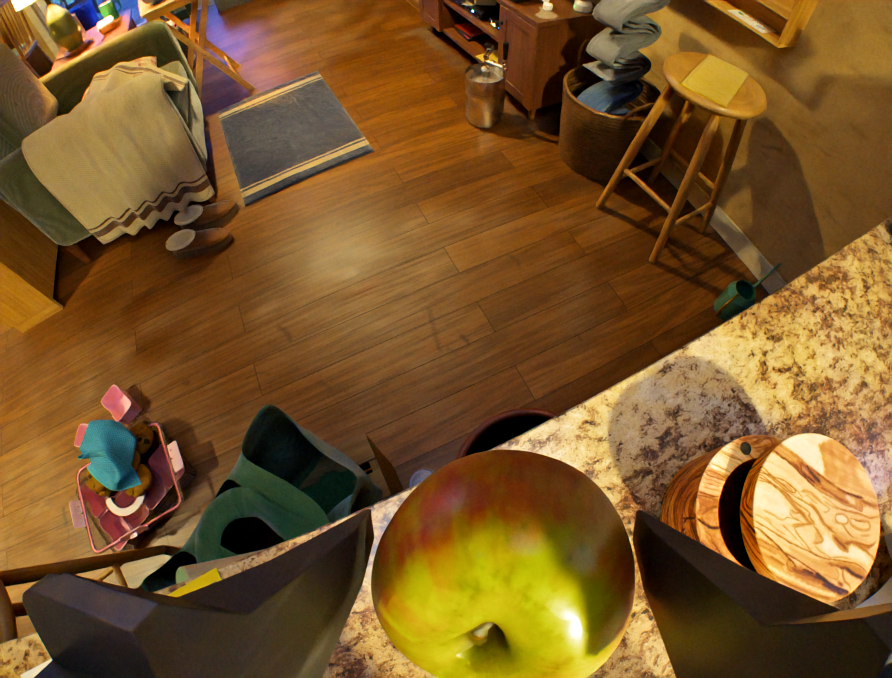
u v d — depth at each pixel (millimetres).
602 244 1491
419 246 1523
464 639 99
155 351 1403
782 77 962
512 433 952
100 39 1541
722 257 1447
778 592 61
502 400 1263
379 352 1351
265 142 1856
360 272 1489
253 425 543
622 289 1405
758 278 1391
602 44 1223
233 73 1974
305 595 83
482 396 1271
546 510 96
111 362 1395
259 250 1566
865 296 325
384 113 1894
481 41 1987
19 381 1386
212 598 69
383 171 1709
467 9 1792
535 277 1441
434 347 1348
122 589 53
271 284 1492
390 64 2105
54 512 1153
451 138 1781
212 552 467
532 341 1339
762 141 1140
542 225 1539
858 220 939
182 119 1355
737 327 319
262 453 643
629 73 1305
